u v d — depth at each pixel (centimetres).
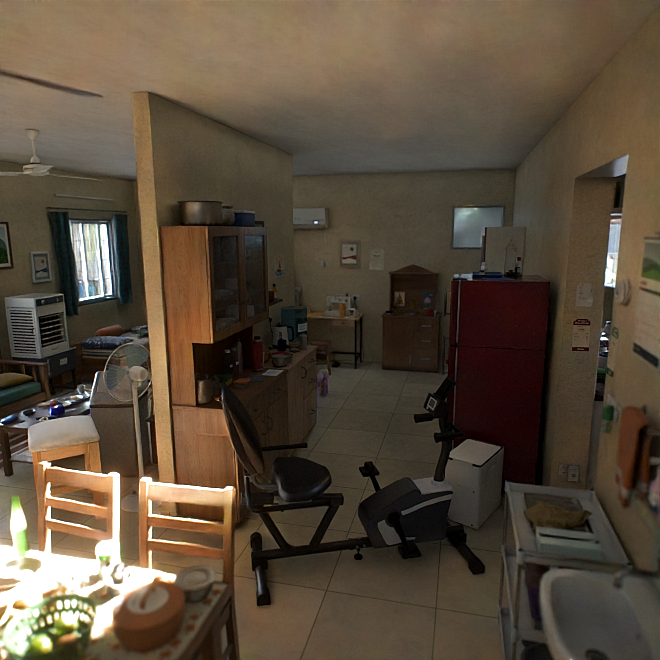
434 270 754.9
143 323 886.4
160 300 329.3
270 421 398.2
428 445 490.9
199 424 341.9
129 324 849.1
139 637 152.7
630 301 208.3
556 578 174.5
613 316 230.4
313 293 804.8
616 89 241.0
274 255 522.7
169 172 330.9
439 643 255.7
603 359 394.2
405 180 741.0
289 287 572.8
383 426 539.1
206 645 181.9
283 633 262.5
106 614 170.9
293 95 315.5
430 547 333.1
